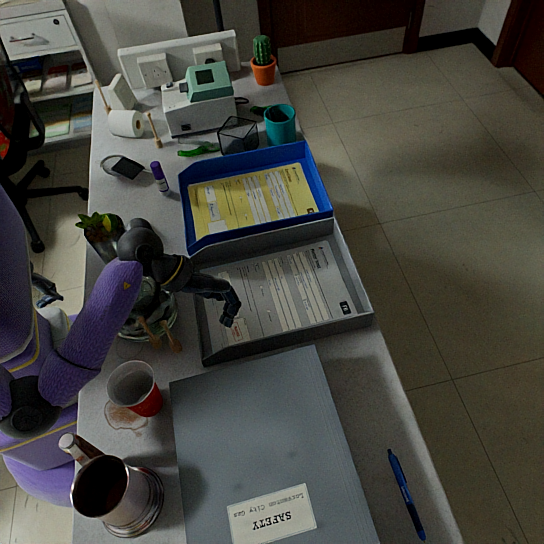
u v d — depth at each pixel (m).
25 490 1.432
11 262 0.895
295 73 2.932
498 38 2.747
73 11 2.070
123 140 1.293
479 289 1.910
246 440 0.716
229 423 0.733
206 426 0.732
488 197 2.209
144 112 1.366
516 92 2.684
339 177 2.349
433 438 1.573
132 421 0.819
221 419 0.738
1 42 1.884
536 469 1.498
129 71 1.393
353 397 0.822
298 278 0.971
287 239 1.017
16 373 1.107
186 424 0.736
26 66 2.422
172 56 1.385
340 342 0.887
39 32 2.060
